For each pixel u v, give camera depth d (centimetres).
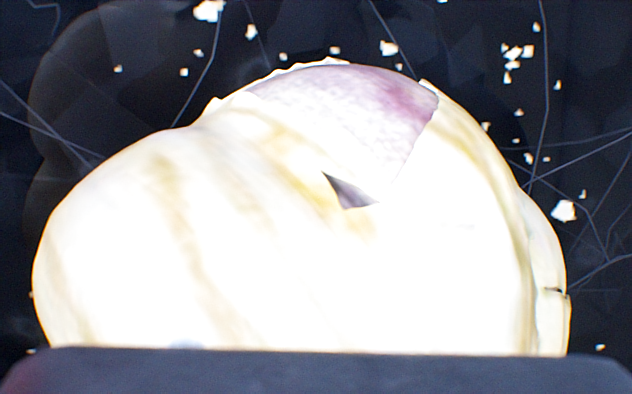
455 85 17.8
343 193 14.2
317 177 14.3
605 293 19.1
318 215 14.1
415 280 14.0
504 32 17.7
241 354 7.8
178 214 13.7
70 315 14.0
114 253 13.7
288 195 14.1
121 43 17.0
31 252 17.7
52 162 17.3
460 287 14.1
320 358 7.7
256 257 13.5
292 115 14.8
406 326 13.9
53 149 17.3
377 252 14.0
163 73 17.2
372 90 15.0
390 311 13.9
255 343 13.3
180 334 13.3
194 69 17.3
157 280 13.4
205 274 13.4
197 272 13.4
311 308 13.5
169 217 13.6
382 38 17.5
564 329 15.8
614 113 18.3
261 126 14.8
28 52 16.9
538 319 15.3
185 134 14.7
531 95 18.0
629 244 18.9
